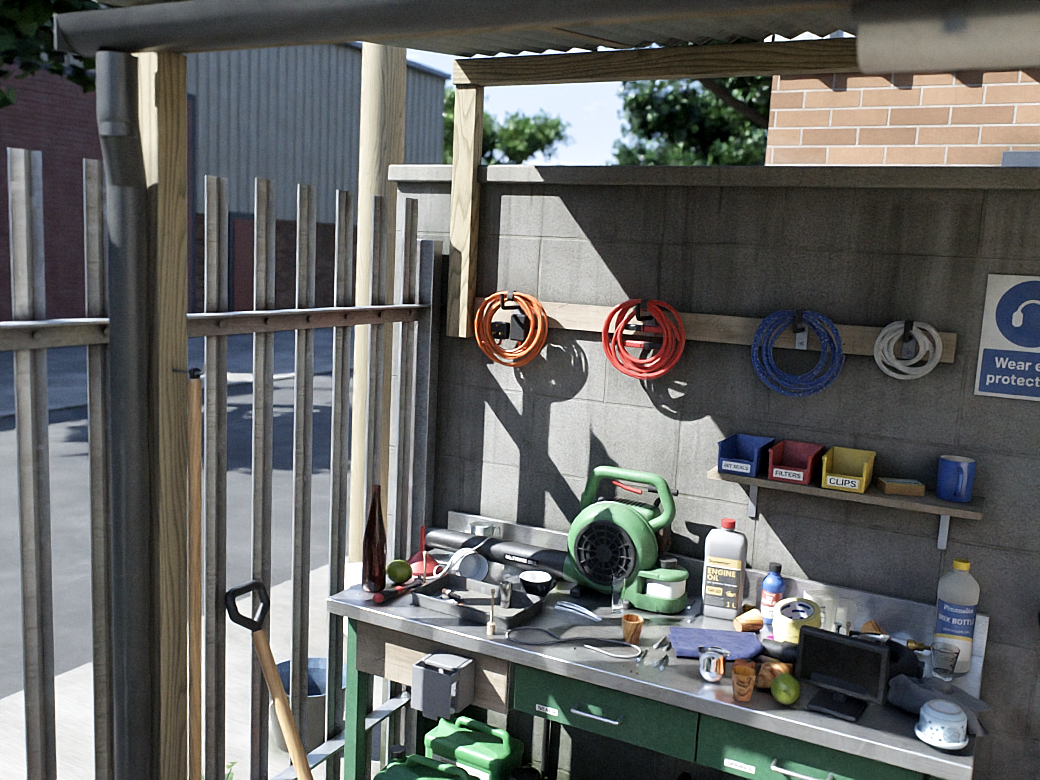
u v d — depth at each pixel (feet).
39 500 5.956
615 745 9.122
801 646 6.537
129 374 5.785
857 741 6.078
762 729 6.537
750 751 6.590
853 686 6.359
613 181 8.440
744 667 6.589
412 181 9.429
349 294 8.420
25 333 5.668
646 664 7.017
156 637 6.222
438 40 7.638
